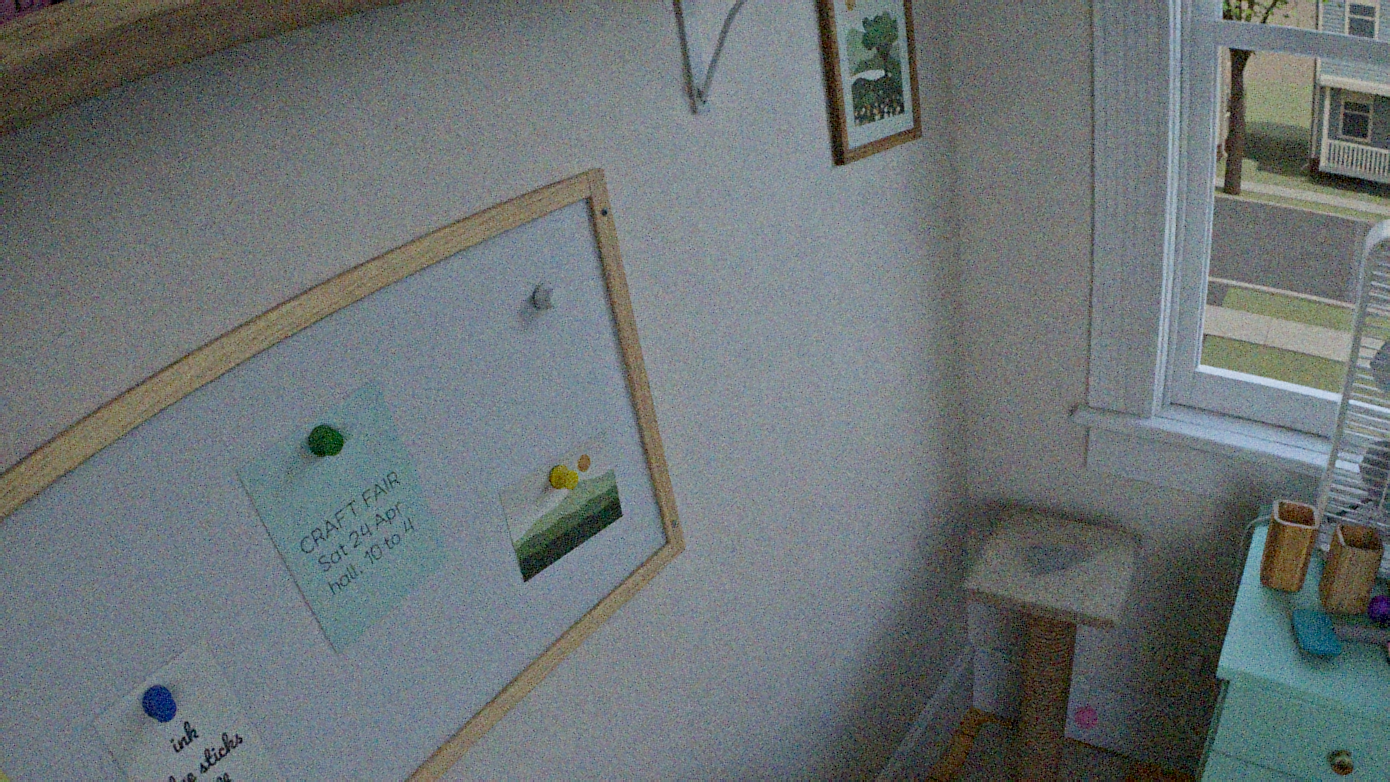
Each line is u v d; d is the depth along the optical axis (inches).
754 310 38.27
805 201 39.11
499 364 26.64
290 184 18.74
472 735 29.67
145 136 14.82
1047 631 58.13
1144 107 42.52
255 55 16.35
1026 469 63.93
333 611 23.65
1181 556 60.87
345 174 20.03
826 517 49.36
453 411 25.62
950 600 71.24
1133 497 60.25
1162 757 72.71
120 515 17.16
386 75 19.82
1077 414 56.72
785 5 33.15
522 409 28.07
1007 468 64.81
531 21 23.14
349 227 20.76
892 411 53.07
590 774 37.07
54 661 16.31
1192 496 57.48
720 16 30.14
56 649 16.31
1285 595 46.27
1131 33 40.03
